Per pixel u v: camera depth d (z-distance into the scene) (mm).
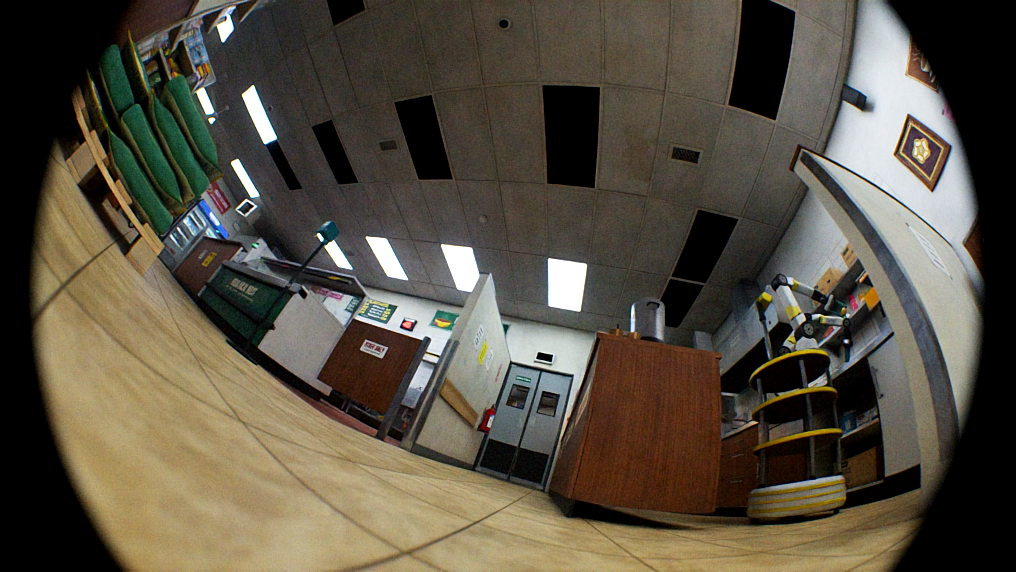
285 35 2016
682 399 1096
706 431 973
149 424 72
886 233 276
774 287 1336
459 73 2359
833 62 756
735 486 1637
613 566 261
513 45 2008
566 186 3108
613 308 4542
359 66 2424
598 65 1951
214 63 2224
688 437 978
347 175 3948
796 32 816
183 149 499
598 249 3694
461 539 273
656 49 1638
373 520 218
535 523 564
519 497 1334
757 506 737
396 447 1865
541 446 4065
